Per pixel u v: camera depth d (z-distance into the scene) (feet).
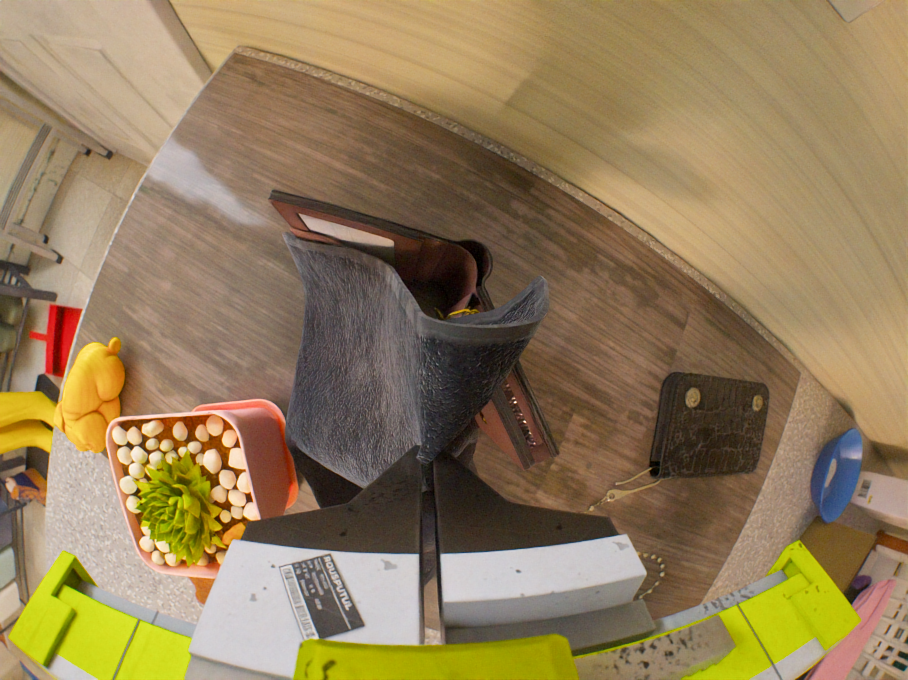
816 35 0.212
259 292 0.737
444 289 0.788
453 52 0.592
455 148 0.799
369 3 0.520
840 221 0.430
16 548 2.731
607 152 0.680
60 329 3.132
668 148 0.574
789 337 0.885
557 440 0.813
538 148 0.783
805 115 0.325
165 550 0.444
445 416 0.351
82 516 0.643
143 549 0.433
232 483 0.484
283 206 0.467
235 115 0.731
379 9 0.531
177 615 0.675
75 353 0.659
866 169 0.308
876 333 0.568
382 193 0.776
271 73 0.743
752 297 0.842
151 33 0.645
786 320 0.822
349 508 0.273
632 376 0.842
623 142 0.627
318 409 0.616
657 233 0.854
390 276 0.494
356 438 0.541
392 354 0.471
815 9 0.183
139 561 0.668
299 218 0.510
